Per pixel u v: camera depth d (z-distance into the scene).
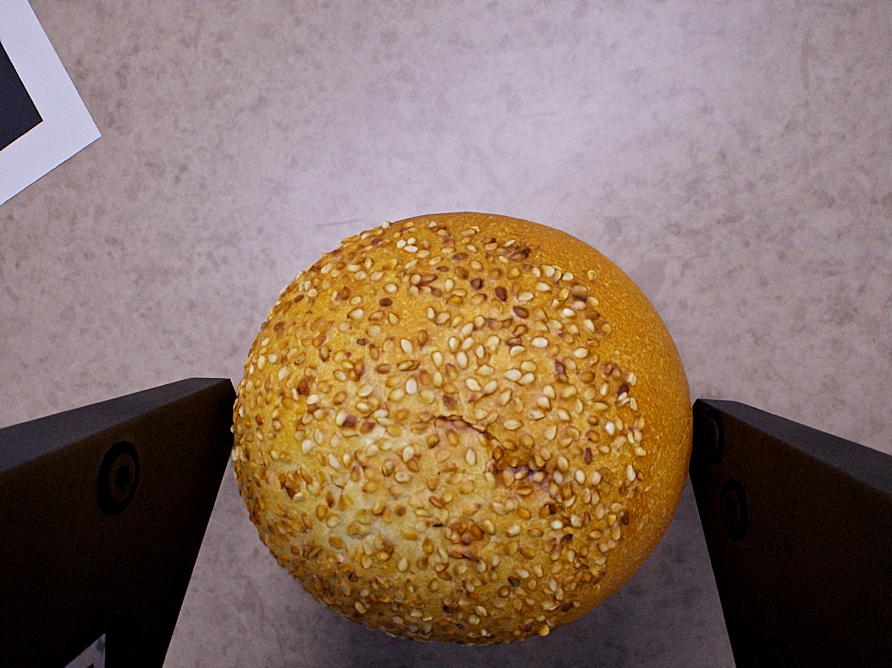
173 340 0.119
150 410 0.075
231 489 0.120
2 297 0.121
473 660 0.119
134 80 0.115
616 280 0.090
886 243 0.106
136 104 0.116
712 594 0.114
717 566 0.087
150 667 0.076
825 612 0.061
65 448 0.058
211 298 0.117
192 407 0.086
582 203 0.110
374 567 0.082
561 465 0.079
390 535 0.081
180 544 0.084
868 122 0.105
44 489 0.055
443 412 0.078
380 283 0.084
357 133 0.112
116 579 0.068
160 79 0.115
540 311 0.081
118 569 0.068
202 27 0.113
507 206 0.111
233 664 0.123
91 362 0.121
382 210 0.113
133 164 0.117
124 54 0.115
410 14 0.110
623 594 0.115
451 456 0.079
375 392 0.080
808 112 0.105
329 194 0.114
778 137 0.106
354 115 0.112
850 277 0.107
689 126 0.107
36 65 0.117
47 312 0.121
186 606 0.123
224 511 0.121
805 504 0.066
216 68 0.114
